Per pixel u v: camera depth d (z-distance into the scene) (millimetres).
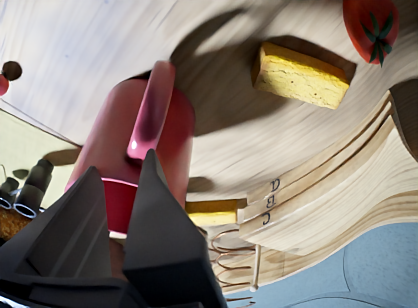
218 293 60
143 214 83
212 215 316
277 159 261
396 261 205
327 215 226
